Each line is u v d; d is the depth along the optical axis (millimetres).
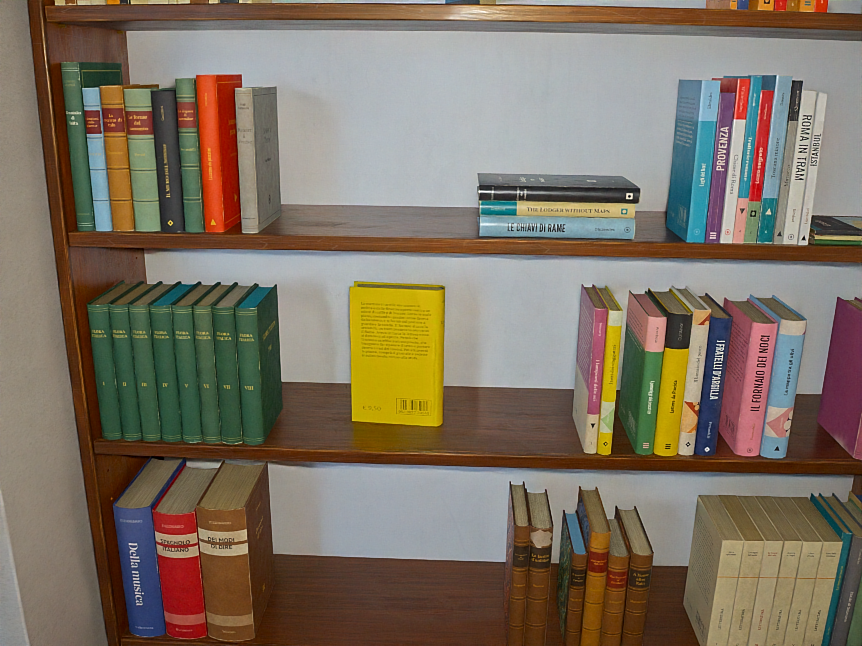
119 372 1180
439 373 1252
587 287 1249
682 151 1117
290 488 1516
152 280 1408
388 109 1307
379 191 1347
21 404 1088
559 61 1274
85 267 1173
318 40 1280
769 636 1268
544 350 1416
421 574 1501
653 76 1275
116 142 1084
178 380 1184
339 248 1102
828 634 1270
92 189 1106
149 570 1282
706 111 1038
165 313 1152
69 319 1144
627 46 1263
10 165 1045
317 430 1256
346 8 1011
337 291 1400
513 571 1254
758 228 1086
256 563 1328
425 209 1319
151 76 1306
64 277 1126
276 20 1030
